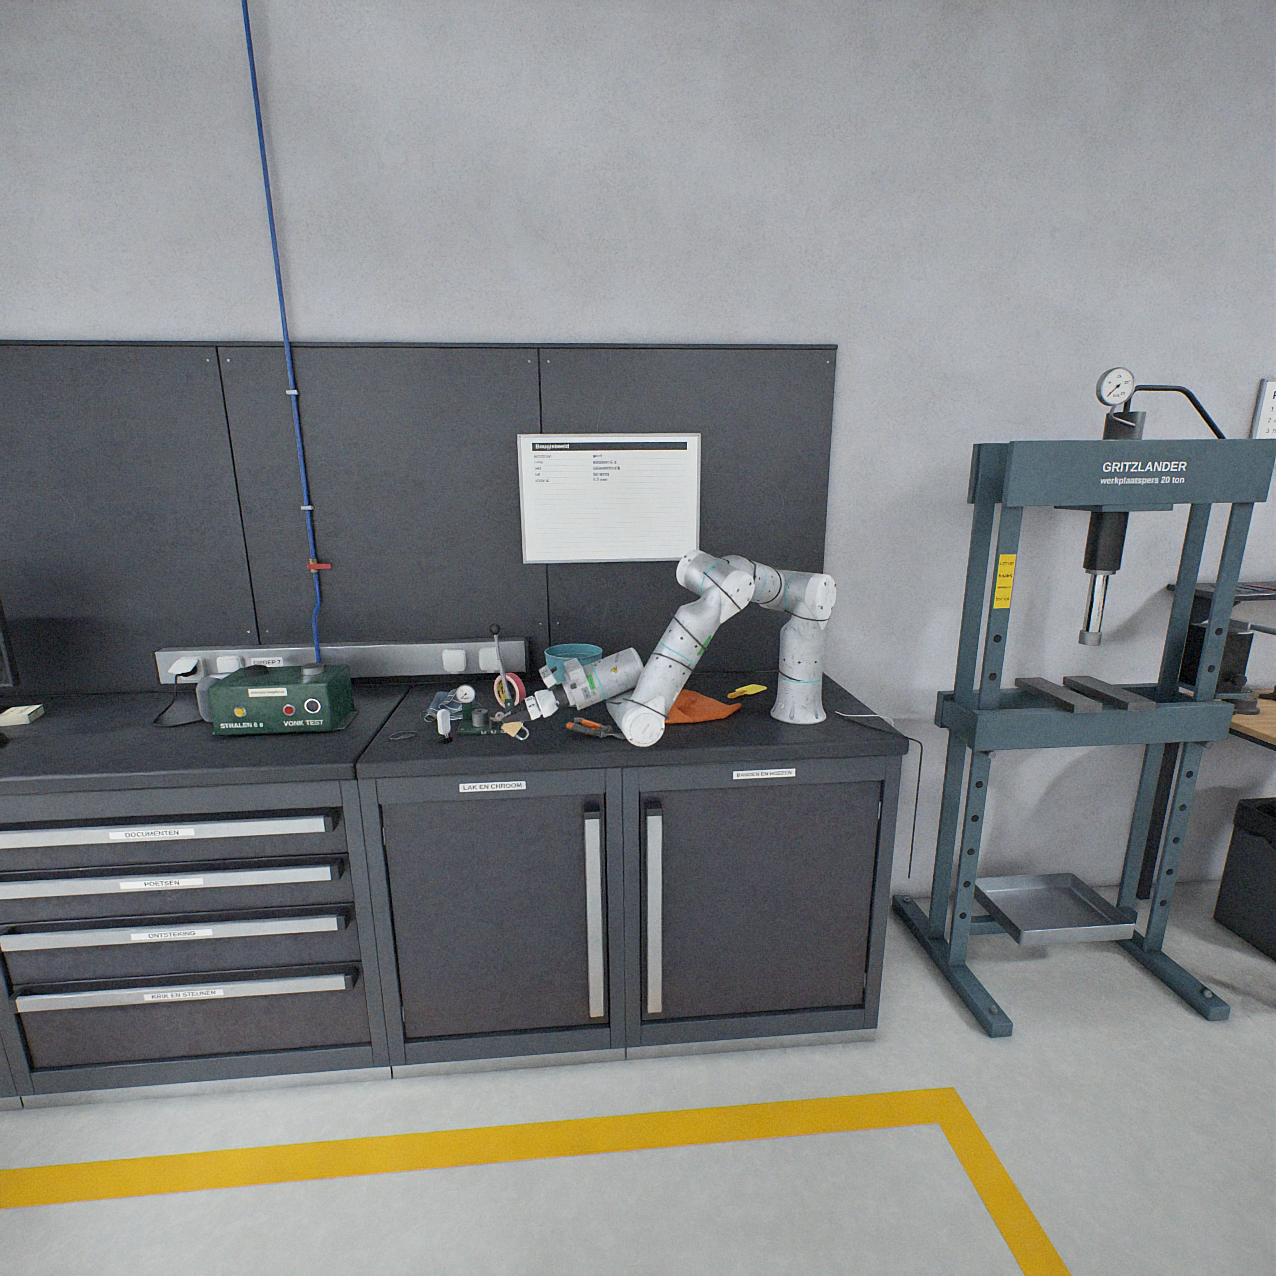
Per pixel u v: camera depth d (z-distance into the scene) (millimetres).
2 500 2103
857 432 2296
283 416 2113
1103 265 2234
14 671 1990
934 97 2074
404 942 1864
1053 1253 1510
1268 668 2648
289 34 1900
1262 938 2434
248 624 2256
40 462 2087
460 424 2163
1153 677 2615
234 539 2188
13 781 1642
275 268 1998
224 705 1854
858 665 2500
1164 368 2332
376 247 2043
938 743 2605
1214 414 2386
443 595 2288
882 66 2042
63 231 1967
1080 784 2702
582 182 2048
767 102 2039
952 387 2287
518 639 2308
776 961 1983
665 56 1989
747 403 2222
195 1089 1913
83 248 1981
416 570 2261
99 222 1969
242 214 1994
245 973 1846
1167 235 2228
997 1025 2071
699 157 2059
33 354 2016
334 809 1752
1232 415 2392
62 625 2207
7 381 2027
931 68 2054
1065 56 2077
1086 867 2800
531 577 2298
